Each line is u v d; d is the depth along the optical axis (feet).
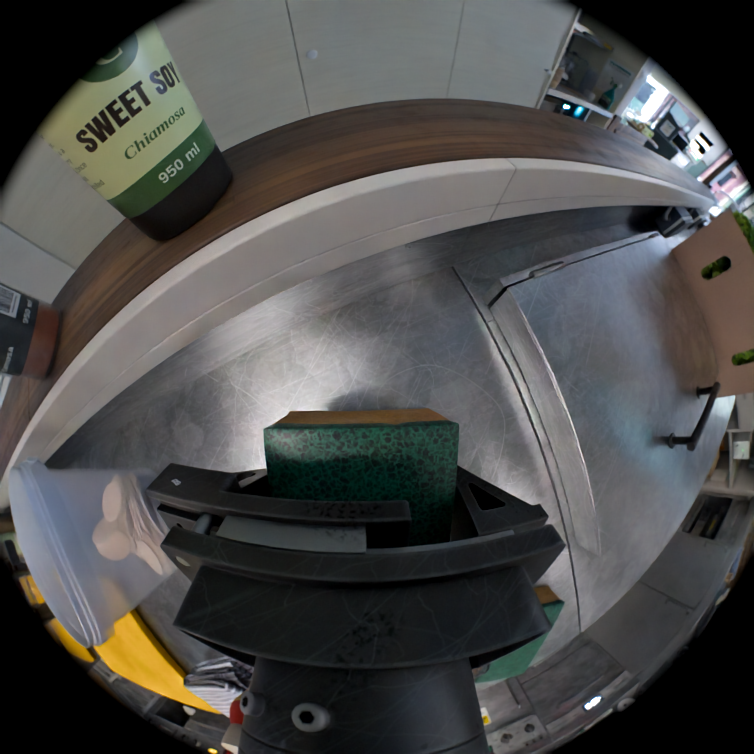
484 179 0.405
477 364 0.835
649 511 0.684
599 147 0.449
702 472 0.677
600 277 0.723
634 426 0.616
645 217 0.973
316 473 0.289
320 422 0.332
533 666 1.465
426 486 0.300
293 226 0.372
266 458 0.287
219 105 1.269
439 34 1.007
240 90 1.219
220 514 0.180
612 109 1.728
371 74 1.530
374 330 0.859
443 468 0.303
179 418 0.809
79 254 1.552
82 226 1.312
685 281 0.753
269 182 0.368
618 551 0.660
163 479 0.196
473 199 0.467
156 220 0.288
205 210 0.345
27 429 0.280
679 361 0.657
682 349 0.668
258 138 0.409
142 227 0.292
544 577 0.673
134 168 0.174
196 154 0.246
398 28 0.927
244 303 0.510
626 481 0.580
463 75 1.633
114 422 0.722
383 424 0.313
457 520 0.308
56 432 0.393
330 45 1.041
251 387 0.829
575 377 0.653
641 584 1.670
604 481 0.587
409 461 0.299
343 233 0.446
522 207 0.546
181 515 0.189
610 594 0.604
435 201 0.443
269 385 0.829
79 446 0.669
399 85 1.751
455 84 1.789
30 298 0.211
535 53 1.055
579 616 0.602
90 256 0.372
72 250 1.413
